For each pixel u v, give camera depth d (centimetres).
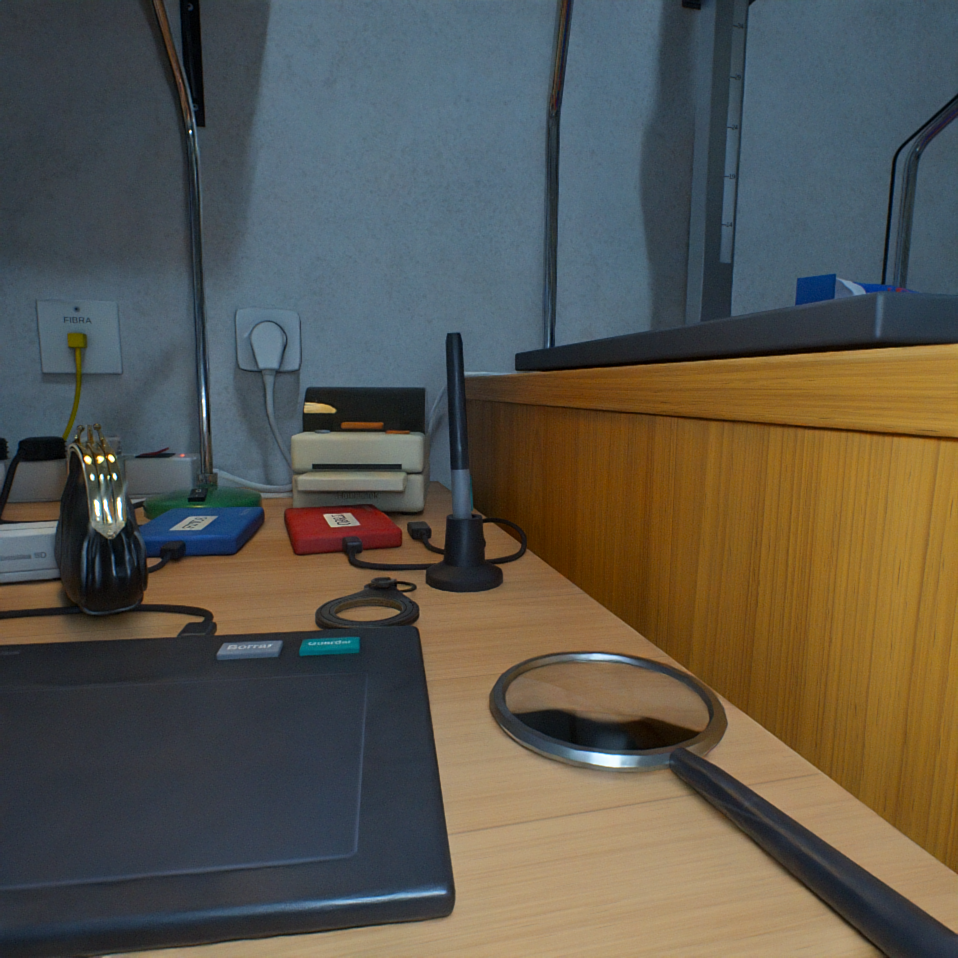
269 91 72.5
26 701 22.0
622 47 81.5
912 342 26.0
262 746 19.3
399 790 17.3
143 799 16.8
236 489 61.5
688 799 18.5
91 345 70.9
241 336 71.6
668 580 34.4
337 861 14.7
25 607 34.2
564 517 48.6
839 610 23.1
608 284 85.4
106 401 72.8
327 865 14.6
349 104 74.7
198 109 70.7
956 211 97.2
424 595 36.6
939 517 19.3
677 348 39.3
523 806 18.1
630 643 29.8
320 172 74.9
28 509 61.3
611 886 15.2
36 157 68.0
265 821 16.0
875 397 20.2
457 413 37.7
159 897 13.6
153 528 46.6
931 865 16.0
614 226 84.5
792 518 25.3
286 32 72.1
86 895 13.7
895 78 91.6
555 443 50.0
